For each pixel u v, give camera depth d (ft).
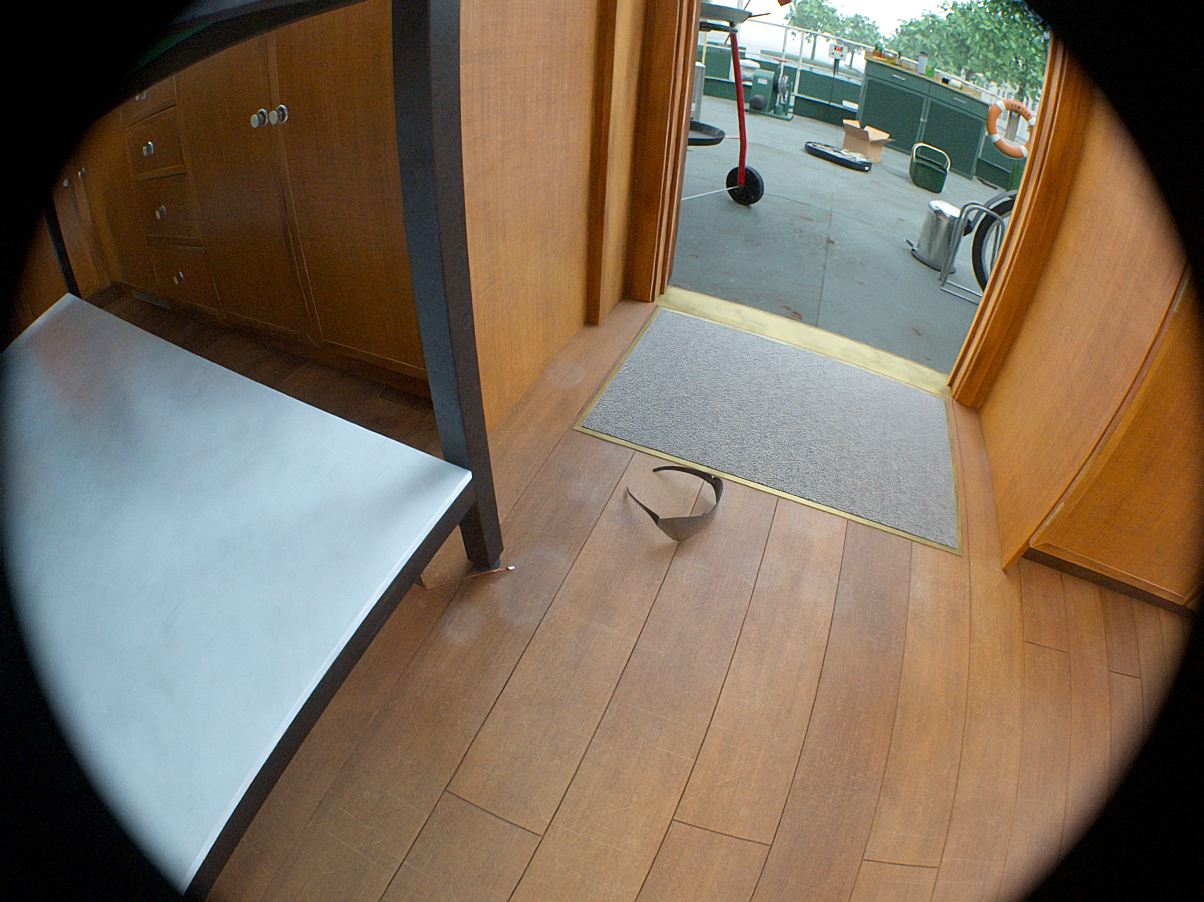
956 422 3.754
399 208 2.446
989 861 1.500
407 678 2.239
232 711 1.314
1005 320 3.315
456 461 2.131
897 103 11.909
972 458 3.467
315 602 1.654
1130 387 1.707
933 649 2.402
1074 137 2.165
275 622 1.575
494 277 2.812
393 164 2.278
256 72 2.080
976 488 3.250
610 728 2.151
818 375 4.004
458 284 1.631
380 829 1.712
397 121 1.234
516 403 3.598
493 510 2.443
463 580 2.644
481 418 2.073
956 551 2.854
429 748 2.014
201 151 2.625
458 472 2.118
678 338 4.220
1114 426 1.829
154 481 1.946
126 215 3.515
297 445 2.171
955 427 3.708
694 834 1.807
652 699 2.256
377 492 2.019
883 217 7.309
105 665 1.278
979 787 1.809
